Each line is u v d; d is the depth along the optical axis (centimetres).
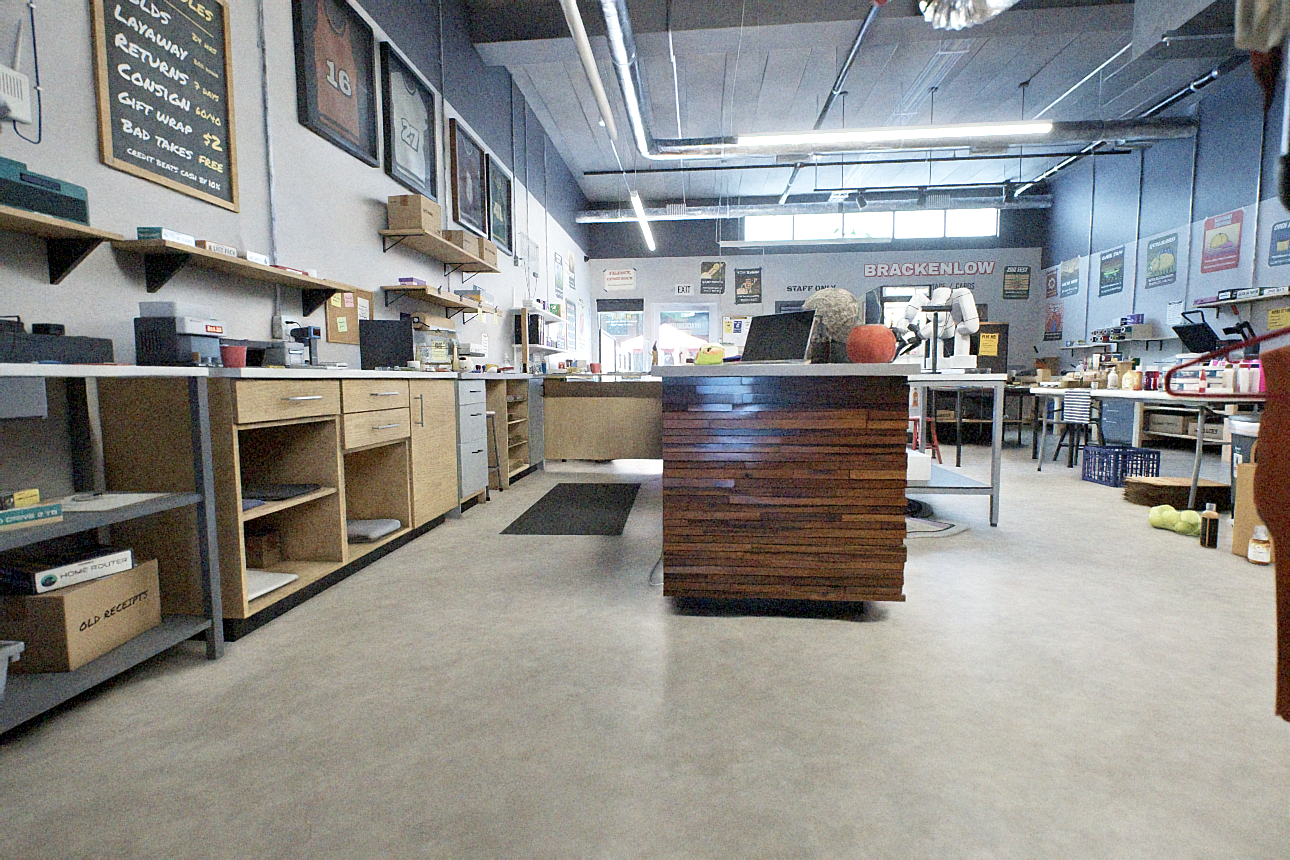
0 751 130.6
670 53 488.2
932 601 213.2
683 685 156.3
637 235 997.4
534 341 580.5
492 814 110.5
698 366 188.7
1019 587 226.5
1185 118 568.6
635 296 1005.7
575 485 447.4
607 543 291.3
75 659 142.0
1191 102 649.3
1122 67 574.4
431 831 106.5
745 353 227.3
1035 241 941.4
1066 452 618.8
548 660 170.8
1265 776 119.3
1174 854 100.1
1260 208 575.5
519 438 467.7
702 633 188.0
